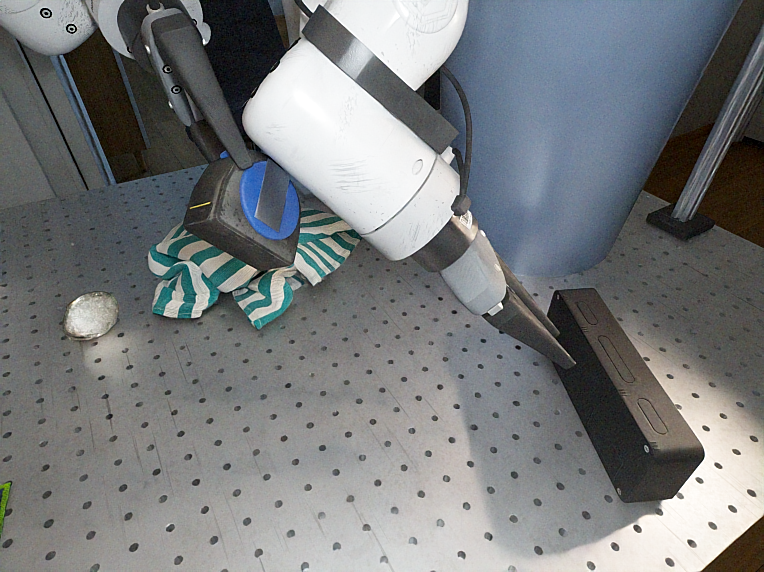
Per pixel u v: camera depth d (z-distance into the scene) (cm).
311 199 73.7
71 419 44.4
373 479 40.0
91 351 50.5
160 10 33.7
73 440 42.8
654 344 51.4
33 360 49.7
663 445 34.4
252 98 27.2
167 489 39.4
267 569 35.0
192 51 30.4
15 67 98.7
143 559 35.6
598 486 39.7
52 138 108.4
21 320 54.0
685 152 249.5
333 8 26.7
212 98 30.4
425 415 44.6
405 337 52.0
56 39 41.6
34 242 64.9
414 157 29.2
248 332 52.5
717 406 45.6
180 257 53.7
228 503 38.5
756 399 46.3
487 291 31.6
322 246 61.7
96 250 63.7
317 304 55.9
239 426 43.7
